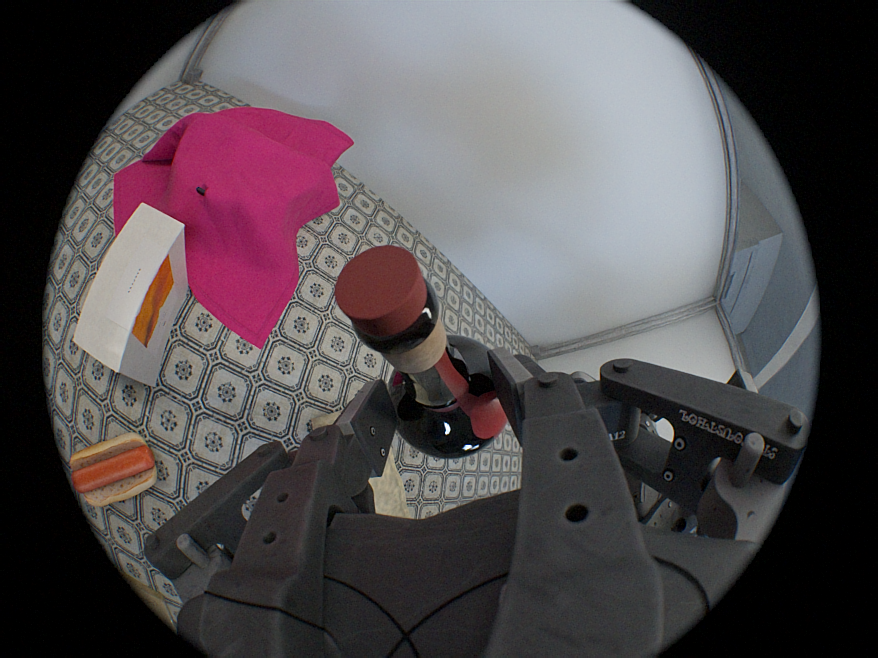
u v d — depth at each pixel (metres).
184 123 0.074
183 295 0.141
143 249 0.063
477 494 0.393
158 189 0.106
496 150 0.296
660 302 0.488
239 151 0.136
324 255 0.287
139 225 0.057
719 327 0.362
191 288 0.148
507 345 0.642
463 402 0.092
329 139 0.216
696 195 0.207
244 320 0.195
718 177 0.137
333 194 0.262
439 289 0.463
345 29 0.113
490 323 0.594
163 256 0.076
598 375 0.642
